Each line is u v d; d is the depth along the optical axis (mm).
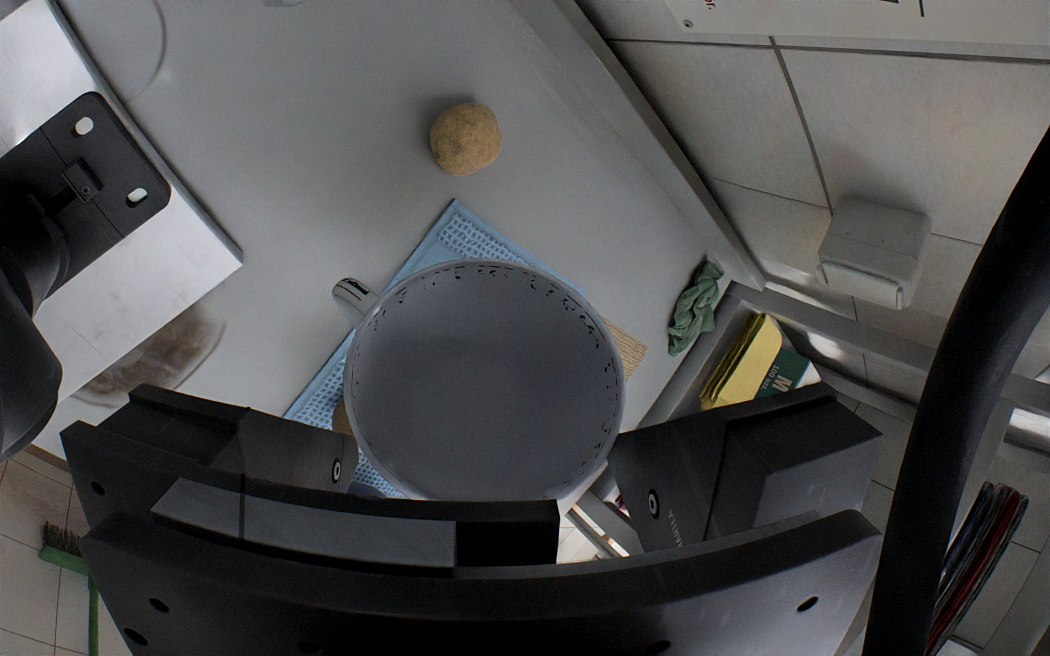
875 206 270
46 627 300
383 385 157
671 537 70
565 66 375
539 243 379
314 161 283
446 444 158
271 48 266
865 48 193
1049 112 127
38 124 185
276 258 271
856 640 161
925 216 237
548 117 375
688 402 516
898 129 212
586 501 460
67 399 194
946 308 293
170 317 222
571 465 123
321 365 287
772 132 303
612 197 421
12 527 461
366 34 296
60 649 275
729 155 370
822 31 204
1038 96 128
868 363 566
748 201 413
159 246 220
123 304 208
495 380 183
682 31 285
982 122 162
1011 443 384
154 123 233
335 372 289
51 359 110
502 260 172
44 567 433
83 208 191
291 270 276
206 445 56
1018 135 148
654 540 77
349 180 295
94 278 200
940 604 150
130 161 205
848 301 435
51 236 173
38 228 164
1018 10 116
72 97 195
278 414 270
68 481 714
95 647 324
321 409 283
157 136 234
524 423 166
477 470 147
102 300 201
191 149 244
